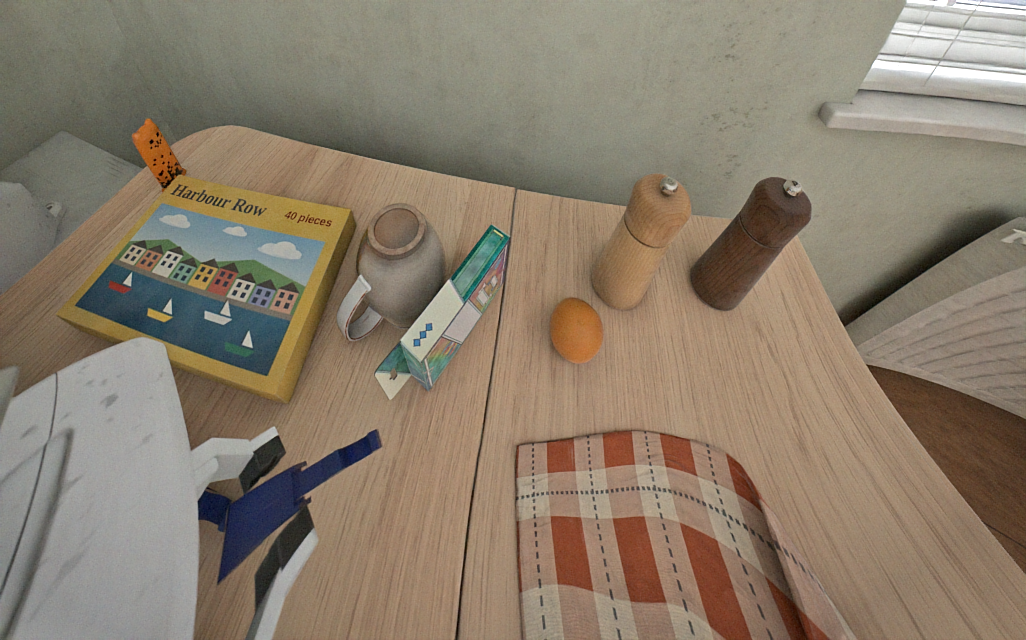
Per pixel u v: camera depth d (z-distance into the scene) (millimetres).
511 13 479
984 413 616
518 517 182
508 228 392
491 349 282
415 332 227
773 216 242
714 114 479
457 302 247
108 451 110
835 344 256
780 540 168
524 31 487
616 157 553
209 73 701
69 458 105
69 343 248
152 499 106
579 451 212
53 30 584
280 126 721
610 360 271
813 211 519
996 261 415
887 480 194
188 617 96
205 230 329
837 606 165
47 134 574
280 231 337
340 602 158
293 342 249
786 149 477
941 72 468
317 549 171
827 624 155
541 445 217
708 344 273
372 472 201
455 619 155
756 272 265
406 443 218
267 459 137
